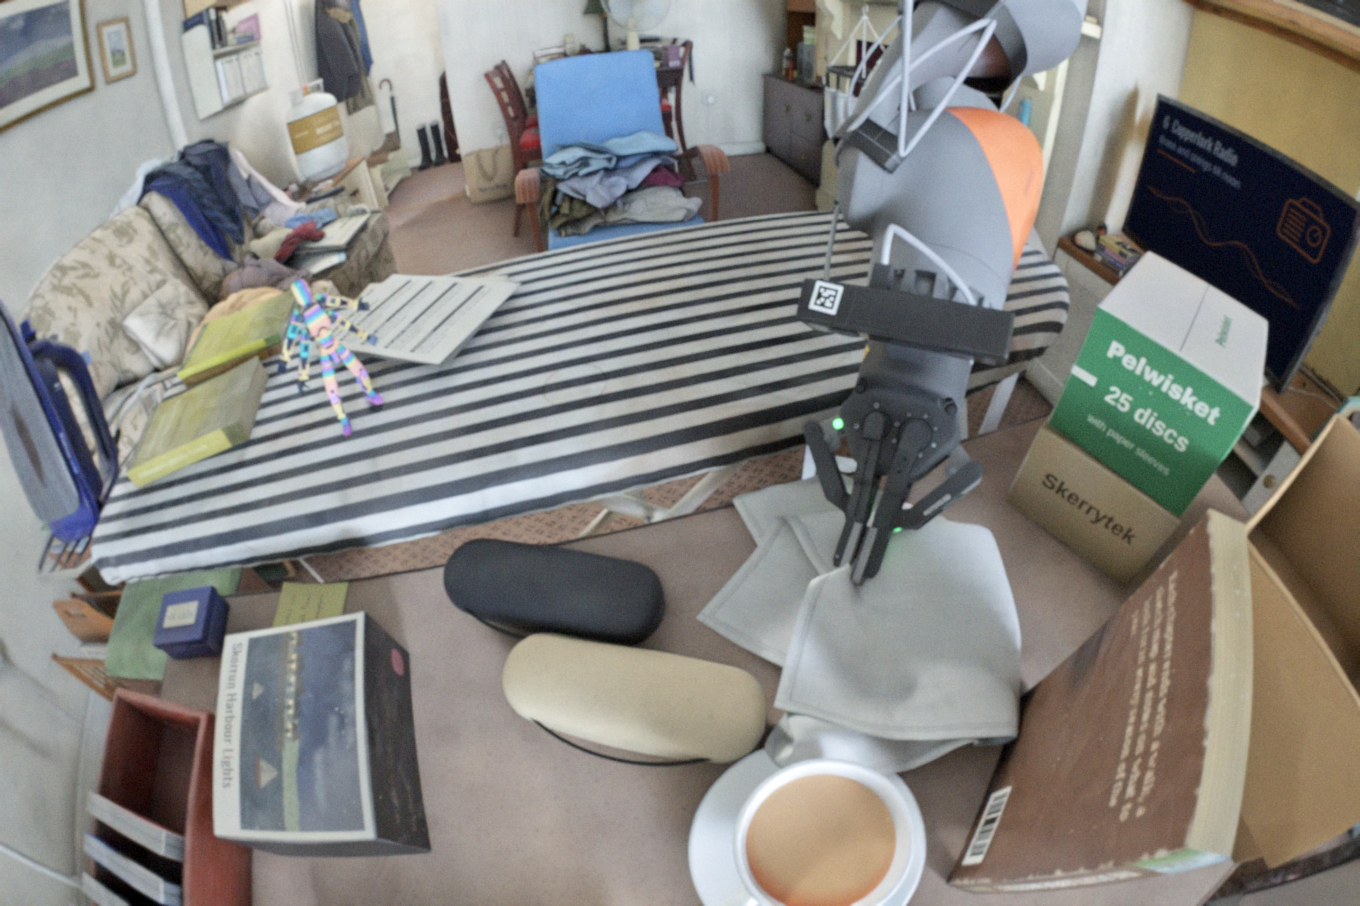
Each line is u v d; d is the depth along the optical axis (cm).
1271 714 15.0
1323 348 82.9
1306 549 28.8
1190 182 92.0
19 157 43.9
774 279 56.5
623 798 25.0
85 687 57.1
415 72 356.1
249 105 174.4
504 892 19.9
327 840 16.0
